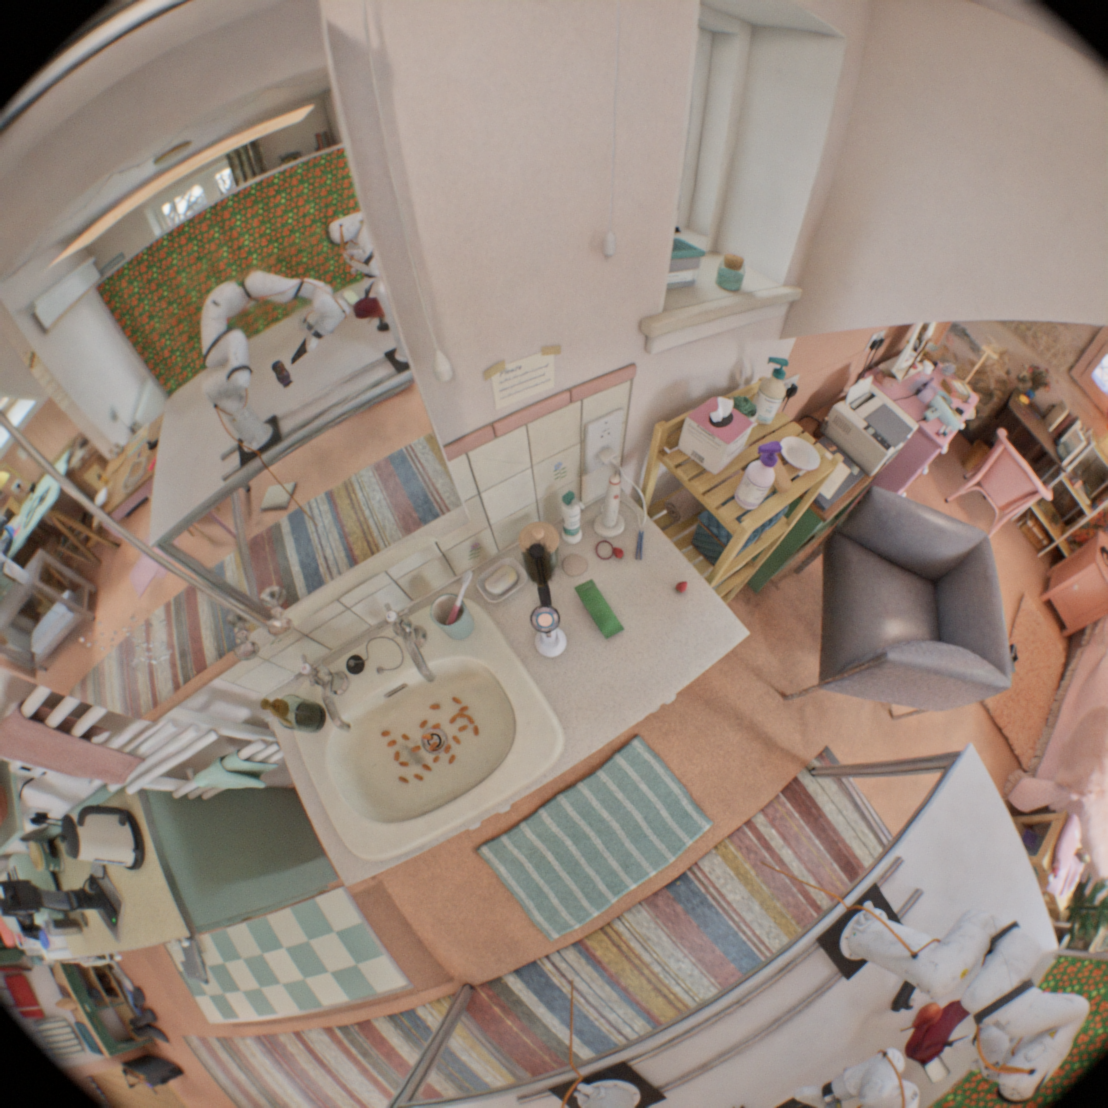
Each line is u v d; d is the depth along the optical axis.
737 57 0.353
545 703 0.785
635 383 0.767
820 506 1.240
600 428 0.786
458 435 0.617
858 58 0.228
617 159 0.360
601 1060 0.401
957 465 2.327
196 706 0.642
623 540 0.972
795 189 0.547
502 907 1.207
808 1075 0.294
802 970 0.474
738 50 0.336
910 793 1.329
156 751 0.515
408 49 0.149
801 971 0.473
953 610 1.166
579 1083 0.344
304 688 0.776
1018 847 0.494
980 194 0.280
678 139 0.358
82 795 0.465
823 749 1.480
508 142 0.289
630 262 0.518
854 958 0.444
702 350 0.796
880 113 0.310
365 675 0.799
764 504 0.849
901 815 1.285
